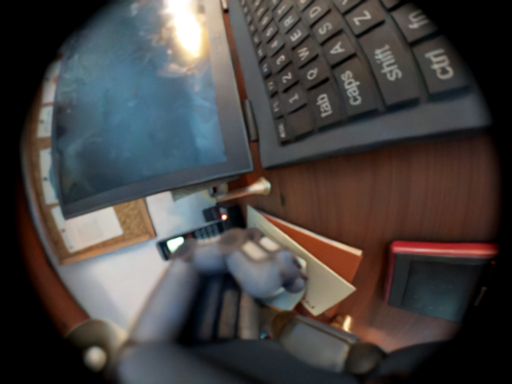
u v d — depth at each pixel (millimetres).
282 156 98
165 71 77
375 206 64
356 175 71
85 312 120
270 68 78
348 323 79
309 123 70
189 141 94
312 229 113
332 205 91
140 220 255
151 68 71
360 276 77
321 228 104
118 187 75
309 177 103
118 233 217
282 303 87
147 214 264
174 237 207
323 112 61
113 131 68
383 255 62
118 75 59
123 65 59
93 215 177
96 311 142
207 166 102
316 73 54
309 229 115
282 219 144
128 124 73
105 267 188
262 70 85
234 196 129
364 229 73
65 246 121
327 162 86
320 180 95
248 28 76
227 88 100
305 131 75
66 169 50
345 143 58
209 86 94
